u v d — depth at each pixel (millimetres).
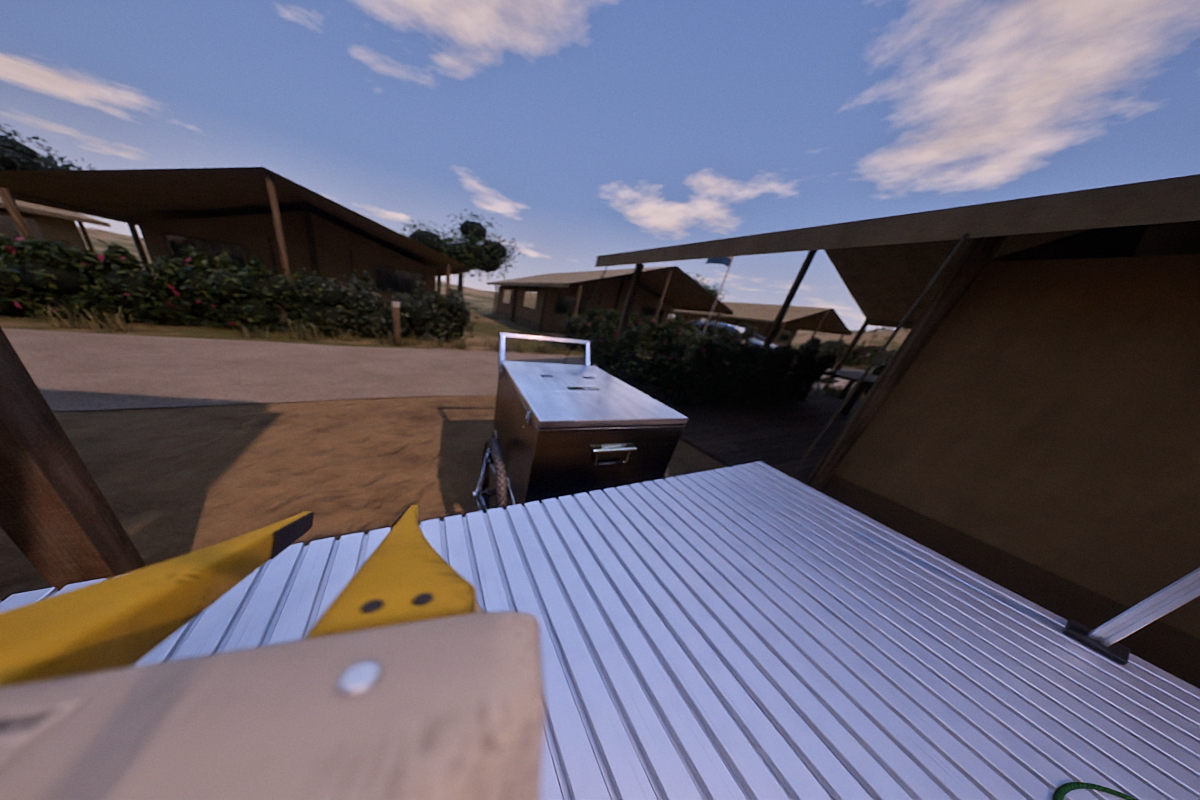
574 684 391
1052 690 459
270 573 472
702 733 357
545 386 1296
